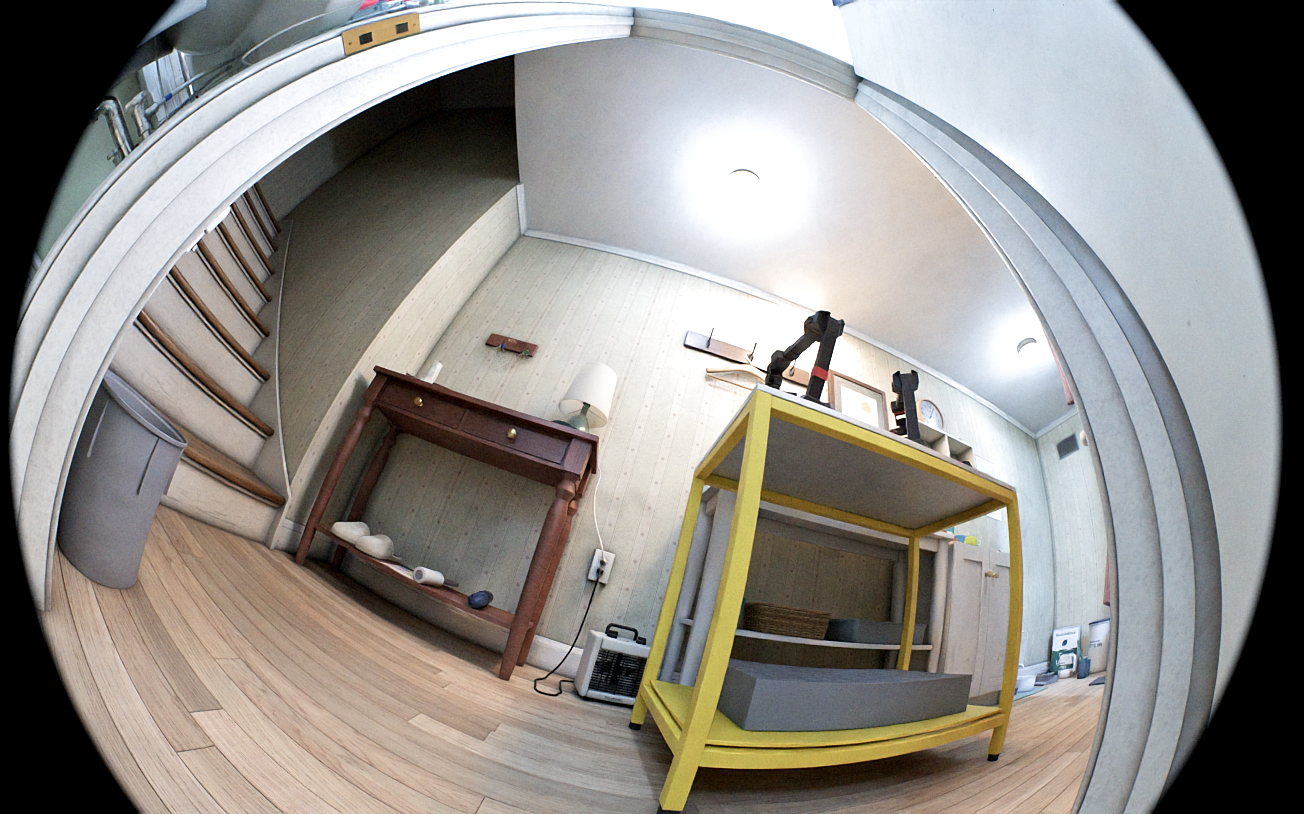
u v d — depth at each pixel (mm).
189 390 486
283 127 167
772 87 1024
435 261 1367
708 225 1776
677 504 1429
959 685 496
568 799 328
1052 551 1588
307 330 1120
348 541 902
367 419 1083
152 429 149
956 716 441
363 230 1445
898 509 950
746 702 495
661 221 1828
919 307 1731
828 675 617
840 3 472
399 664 582
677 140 1379
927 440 1768
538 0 390
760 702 483
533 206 1889
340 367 1072
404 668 575
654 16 760
